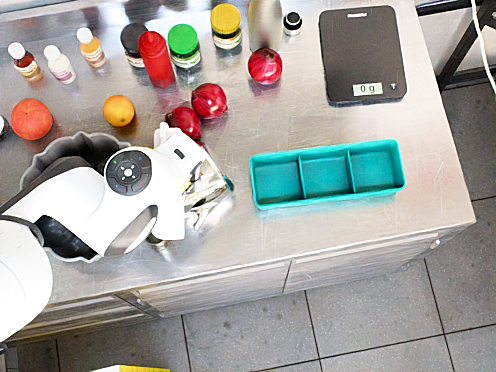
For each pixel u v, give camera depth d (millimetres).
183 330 2216
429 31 1996
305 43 1546
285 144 1483
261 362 2185
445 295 2237
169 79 1491
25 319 852
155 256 1421
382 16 1542
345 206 1445
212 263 1416
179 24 1450
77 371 2183
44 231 1413
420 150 1477
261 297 2048
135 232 1051
